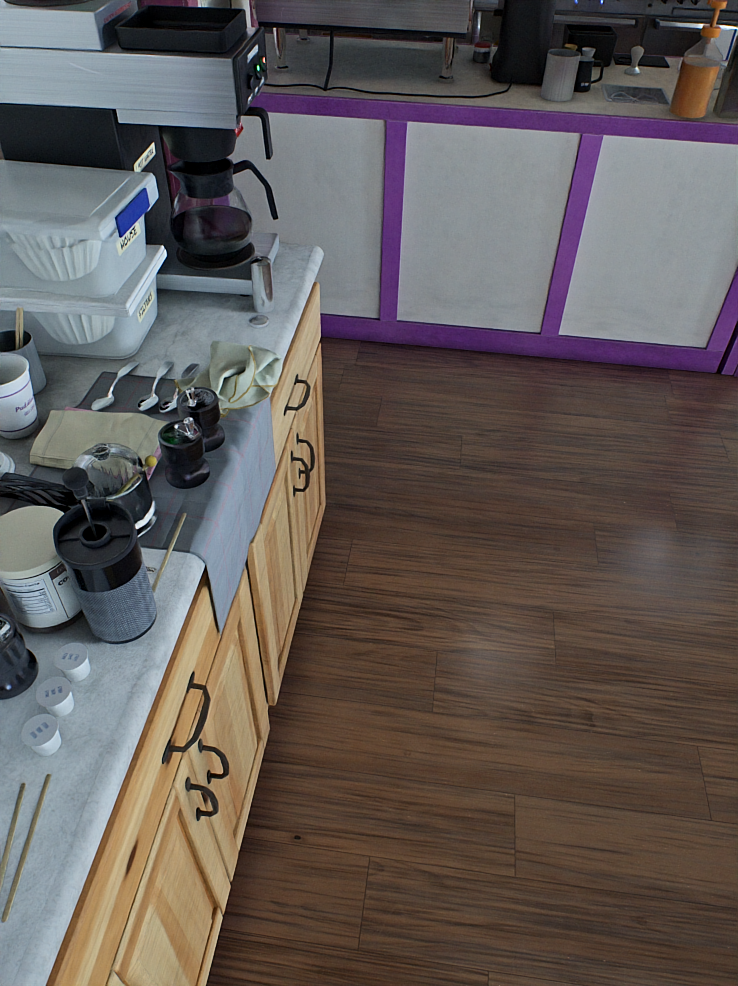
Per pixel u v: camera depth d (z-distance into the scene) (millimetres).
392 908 1513
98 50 1189
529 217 2604
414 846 1602
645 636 2009
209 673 1119
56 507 1035
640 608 2077
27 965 649
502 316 2885
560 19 4251
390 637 1990
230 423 1192
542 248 2675
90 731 808
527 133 2415
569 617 2050
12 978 641
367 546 2222
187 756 1036
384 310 2920
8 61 1205
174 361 1315
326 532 2260
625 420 2687
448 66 2517
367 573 2147
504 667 1930
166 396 1240
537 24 2434
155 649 887
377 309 2937
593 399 2773
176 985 1108
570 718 1829
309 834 1616
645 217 2550
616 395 2795
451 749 1764
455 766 1734
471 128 2427
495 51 2861
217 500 1070
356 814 1649
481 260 2738
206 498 1068
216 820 1244
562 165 2469
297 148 2546
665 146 2386
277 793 1679
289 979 1419
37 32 1178
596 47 2686
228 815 1371
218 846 1293
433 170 2537
